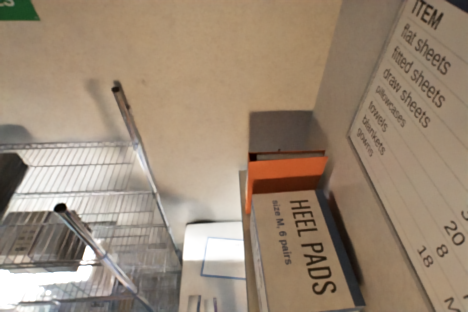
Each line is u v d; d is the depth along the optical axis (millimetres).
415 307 513
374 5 618
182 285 1398
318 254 741
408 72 507
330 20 822
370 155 651
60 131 1079
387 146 581
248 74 941
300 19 815
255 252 873
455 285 416
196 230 1613
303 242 764
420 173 484
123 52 857
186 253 1515
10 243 953
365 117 668
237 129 1127
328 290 678
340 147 829
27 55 846
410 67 501
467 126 387
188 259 1492
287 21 817
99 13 770
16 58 851
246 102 1028
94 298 1002
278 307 649
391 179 570
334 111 866
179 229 1728
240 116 1076
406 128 518
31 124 1045
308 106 1060
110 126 1075
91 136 1108
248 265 948
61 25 787
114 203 1471
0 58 848
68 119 1037
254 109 1055
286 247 753
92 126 1070
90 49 844
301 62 919
